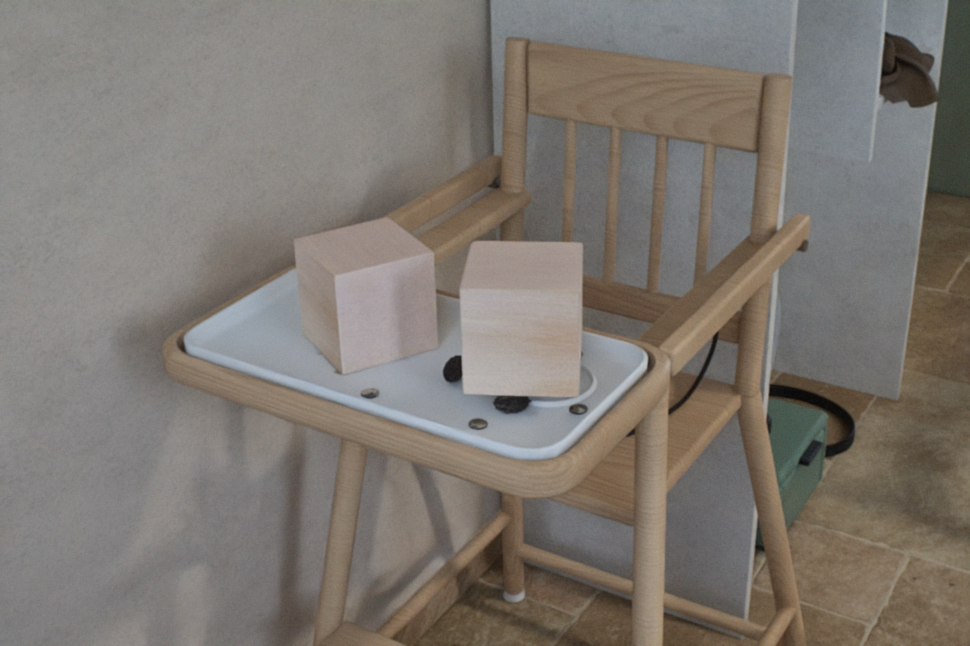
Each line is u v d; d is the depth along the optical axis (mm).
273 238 1504
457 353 1205
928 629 1976
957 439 2454
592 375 1155
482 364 1085
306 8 1462
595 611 2047
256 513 1592
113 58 1234
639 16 1652
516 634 2003
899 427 2500
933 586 2068
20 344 1215
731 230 1704
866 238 2485
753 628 1802
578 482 1029
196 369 1173
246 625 1624
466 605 2069
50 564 1309
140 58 1264
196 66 1334
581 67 1509
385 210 1686
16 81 1142
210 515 1516
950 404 2570
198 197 1381
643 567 1294
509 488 1019
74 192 1231
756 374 1512
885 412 2551
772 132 1401
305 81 1490
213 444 1493
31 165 1179
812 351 2649
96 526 1356
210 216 1404
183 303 1398
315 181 1548
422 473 1917
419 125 1709
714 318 1241
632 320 1848
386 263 1150
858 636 1970
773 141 1405
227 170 1411
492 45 1790
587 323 1894
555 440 1067
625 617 2031
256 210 1467
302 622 1731
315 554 1723
